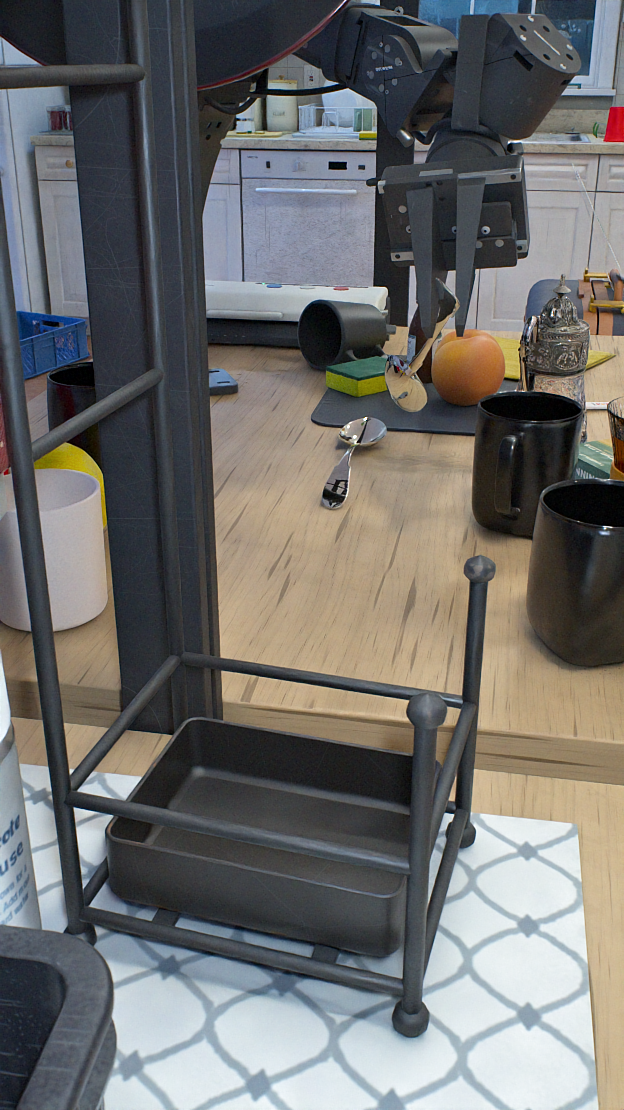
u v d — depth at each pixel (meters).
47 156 4.870
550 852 0.523
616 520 0.712
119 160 0.491
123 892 0.458
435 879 0.475
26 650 0.703
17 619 0.718
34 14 0.703
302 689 0.660
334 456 1.040
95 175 0.496
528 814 0.552
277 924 0.439
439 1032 0.427
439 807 0.421
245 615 0.747
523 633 0.724
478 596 0.466
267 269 4.886
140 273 0.511
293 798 0.521
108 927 0.452
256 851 0.487
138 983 0.450
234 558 0.831
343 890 0.421
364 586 0.787
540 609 0.688
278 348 1.419
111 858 0.453
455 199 0.750
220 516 0.906
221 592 0.779
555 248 4.615
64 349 4.930
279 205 4.759
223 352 1.401
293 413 1.164
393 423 1.122
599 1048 0.422
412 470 1.005
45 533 0.689
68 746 0.606
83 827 0.540
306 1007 0.438
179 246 0.502
